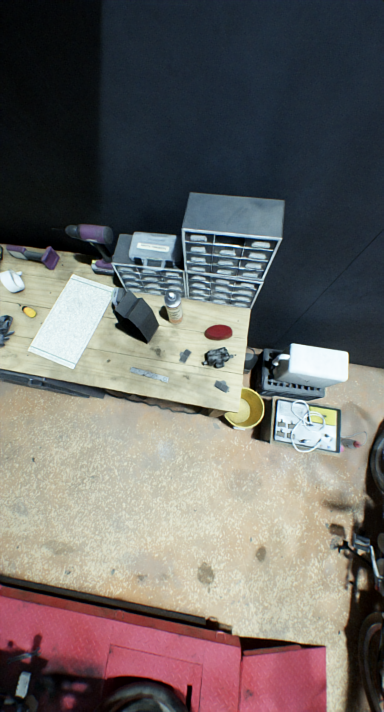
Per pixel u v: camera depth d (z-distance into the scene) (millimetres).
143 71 507
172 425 1824
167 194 773
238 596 1522
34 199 896
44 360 984
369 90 472
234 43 448
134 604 1522
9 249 1075
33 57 519
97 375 955
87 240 879
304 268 976
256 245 672
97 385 944
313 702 1344
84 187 806
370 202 677
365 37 414
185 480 1717
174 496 1693
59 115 615
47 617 1380
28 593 1466
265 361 1642
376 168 596
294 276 1034
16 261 1125
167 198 786
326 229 786
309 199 702
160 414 1850
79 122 622
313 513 1622
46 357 982
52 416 1890
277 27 421
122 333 999
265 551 1578
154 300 1032
